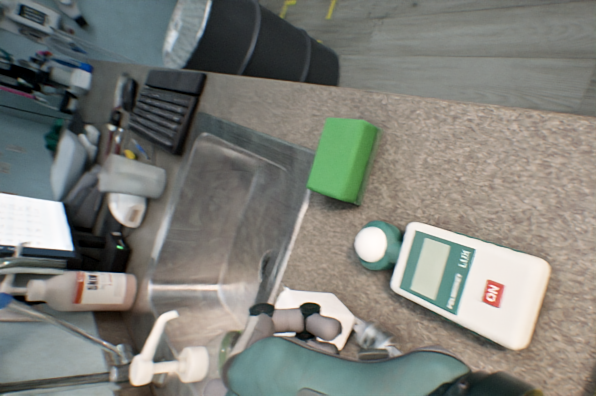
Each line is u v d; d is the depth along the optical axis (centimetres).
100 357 78.6
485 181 31.9
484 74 135.8
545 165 28.7
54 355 74.7
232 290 88.3
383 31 178.8
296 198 50.4
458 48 146.1
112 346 68.8
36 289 77.5
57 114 335.2
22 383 55.7
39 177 181.3
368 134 40.1
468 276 28.7
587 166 26.7
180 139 83.5
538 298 26.0
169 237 83.1
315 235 46.5
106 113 158.6
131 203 93.1
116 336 84.2
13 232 91.7
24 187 160.8
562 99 114.9
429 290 30.7
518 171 30.1
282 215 79.6
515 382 12.4
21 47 307.5
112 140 140.0
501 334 26.2
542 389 26.0
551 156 28.5
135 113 111.8
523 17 129.2
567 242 26.6
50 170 199.4
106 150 139.6
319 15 221.5
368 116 43.8
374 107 43.3
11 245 85.4
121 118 136.3
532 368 26.7
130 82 125.5
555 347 26.0
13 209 104.7
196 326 77.8
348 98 47.0
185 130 83.7
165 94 97.5
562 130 28.3
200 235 87.0
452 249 30.0
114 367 64.1
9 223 95.6
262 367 16.2
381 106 42.5
